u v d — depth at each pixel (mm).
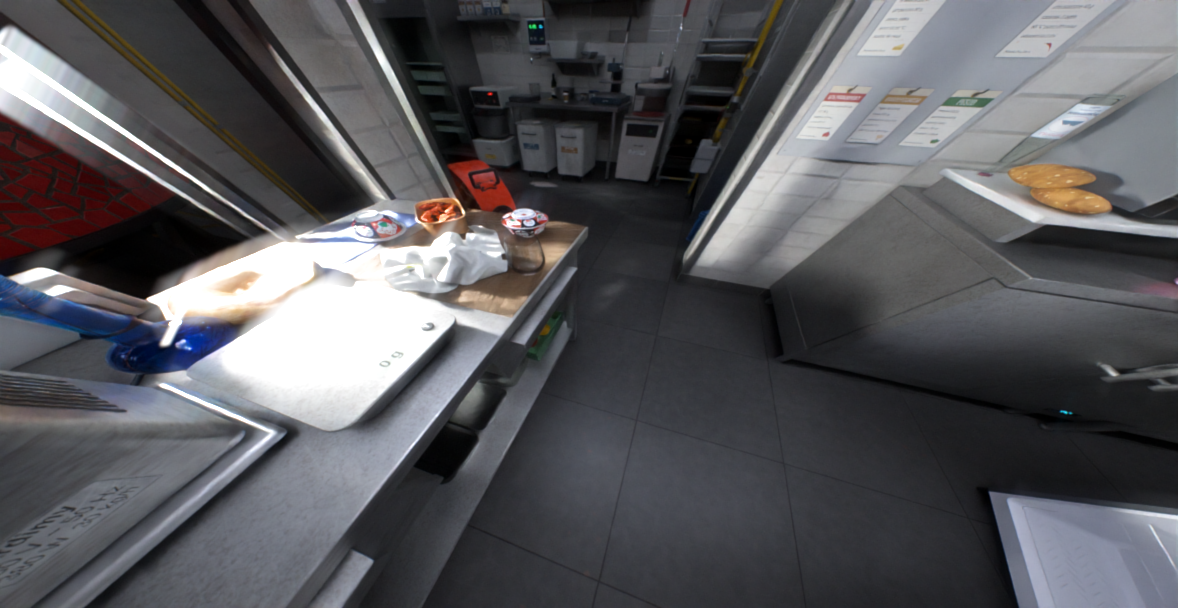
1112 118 629
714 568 769
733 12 2124
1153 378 613
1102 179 609
